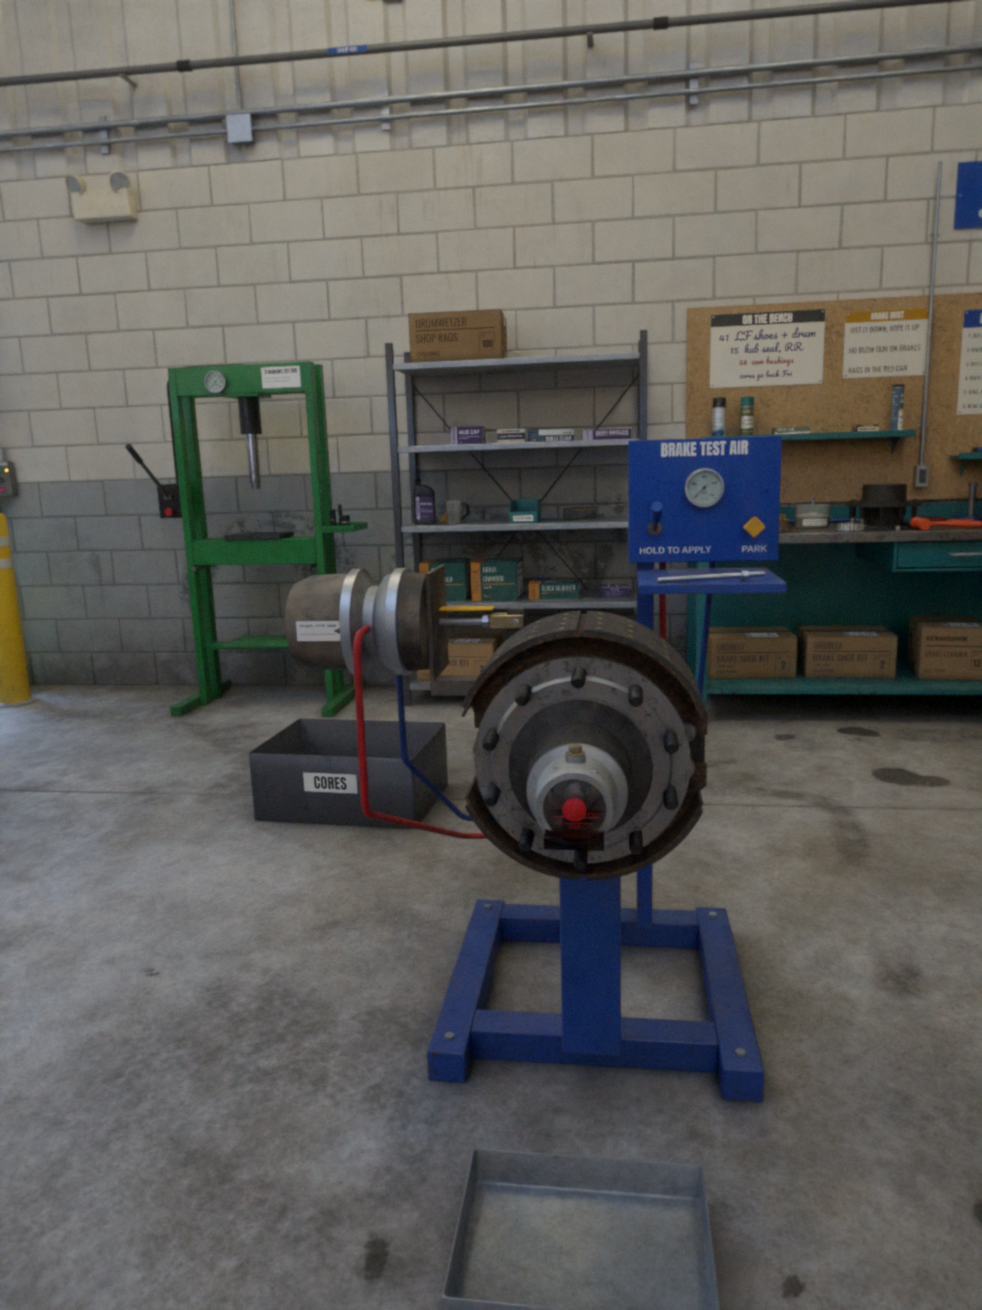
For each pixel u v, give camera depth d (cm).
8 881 293.1
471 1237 152.6
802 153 450.8
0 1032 213.6
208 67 468.7
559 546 506.5
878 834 307.7
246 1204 161.4
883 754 388.0
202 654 498.8
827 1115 178.5
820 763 379.4
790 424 475.1
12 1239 155.6
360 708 180.0
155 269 505.2
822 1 438.3
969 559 412.5
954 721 431.4
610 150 462.2
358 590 187.2
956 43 434.5
